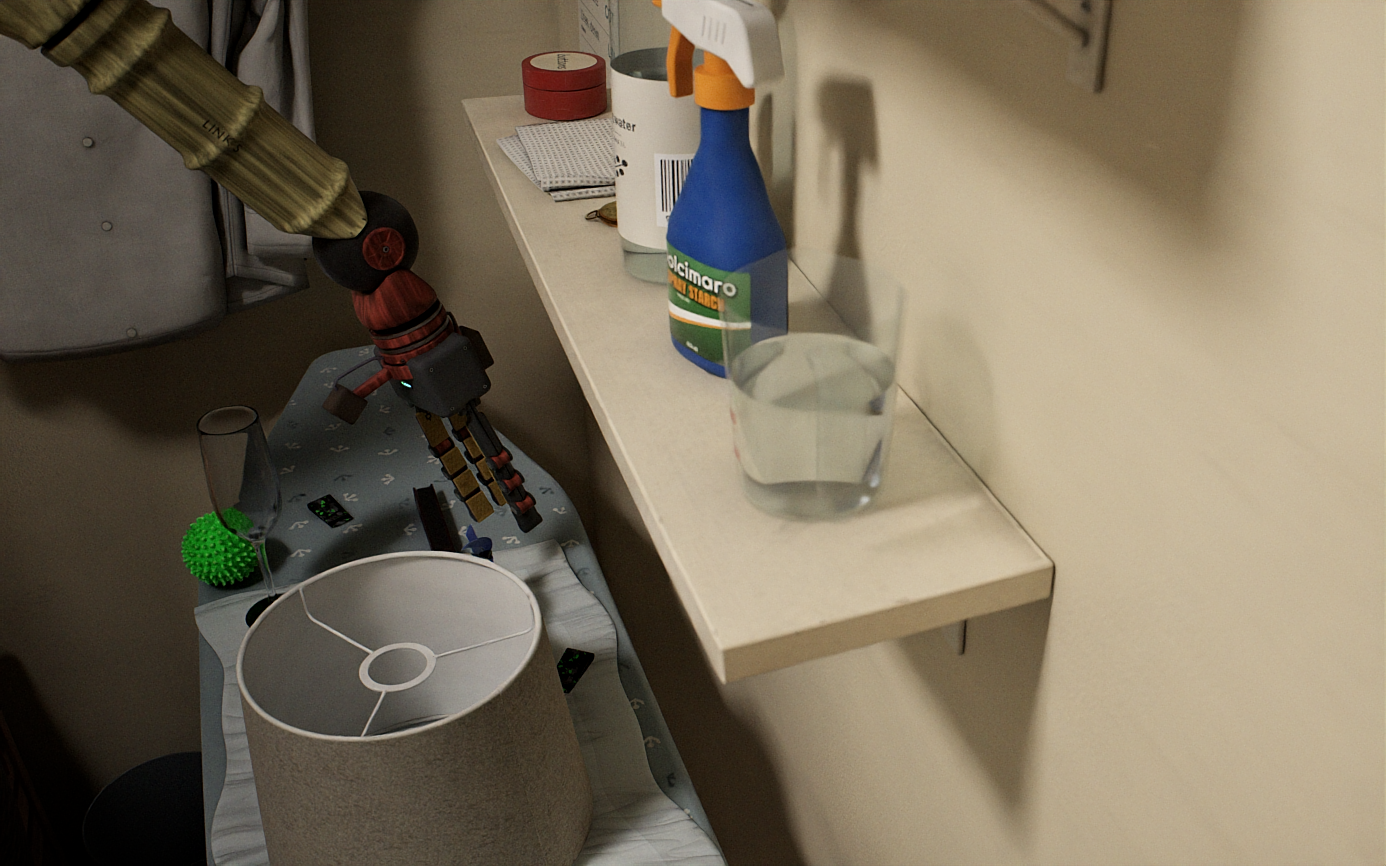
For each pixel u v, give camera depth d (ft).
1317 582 1.596
